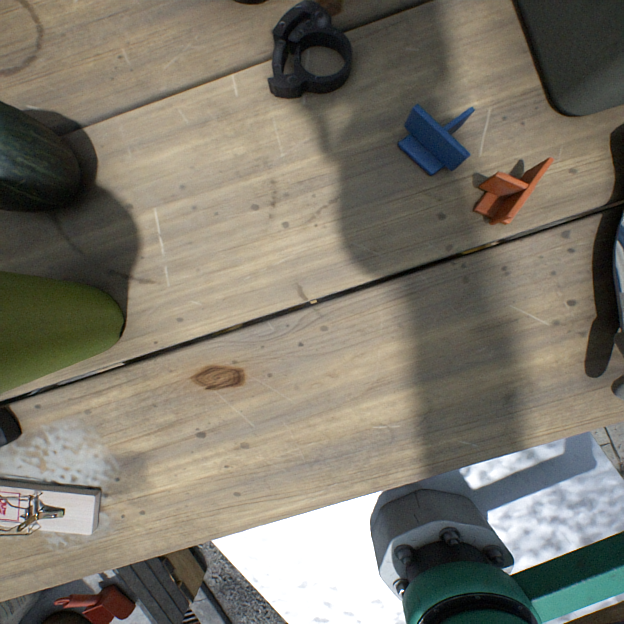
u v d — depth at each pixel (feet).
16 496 0.562
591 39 0.386
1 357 0.303
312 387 0.551
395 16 0.468
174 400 0.556
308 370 0.547
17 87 0.483
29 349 0.336
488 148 0.494
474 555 0.870
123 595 2.686
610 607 2.240
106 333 0.480
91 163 0.499
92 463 0.571
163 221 0.512
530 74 0.478
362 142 0.493
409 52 0.474
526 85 0.480
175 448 0.569
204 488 0.580
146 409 0.559
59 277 0.525
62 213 0.510
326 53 0.475
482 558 0.876
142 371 0.548
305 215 0.509
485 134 0.491
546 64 0.456
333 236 0.514
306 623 1.128
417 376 0.548
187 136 0.493
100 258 0.521
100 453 0.571
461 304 0.529
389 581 0.931
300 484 0.579
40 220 0.512
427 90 0.482
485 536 0.908
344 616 1.124
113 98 0.485
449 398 0.553
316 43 0.468
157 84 0.482
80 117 0.491
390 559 0.920
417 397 0.553
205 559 3.593
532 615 0.733
